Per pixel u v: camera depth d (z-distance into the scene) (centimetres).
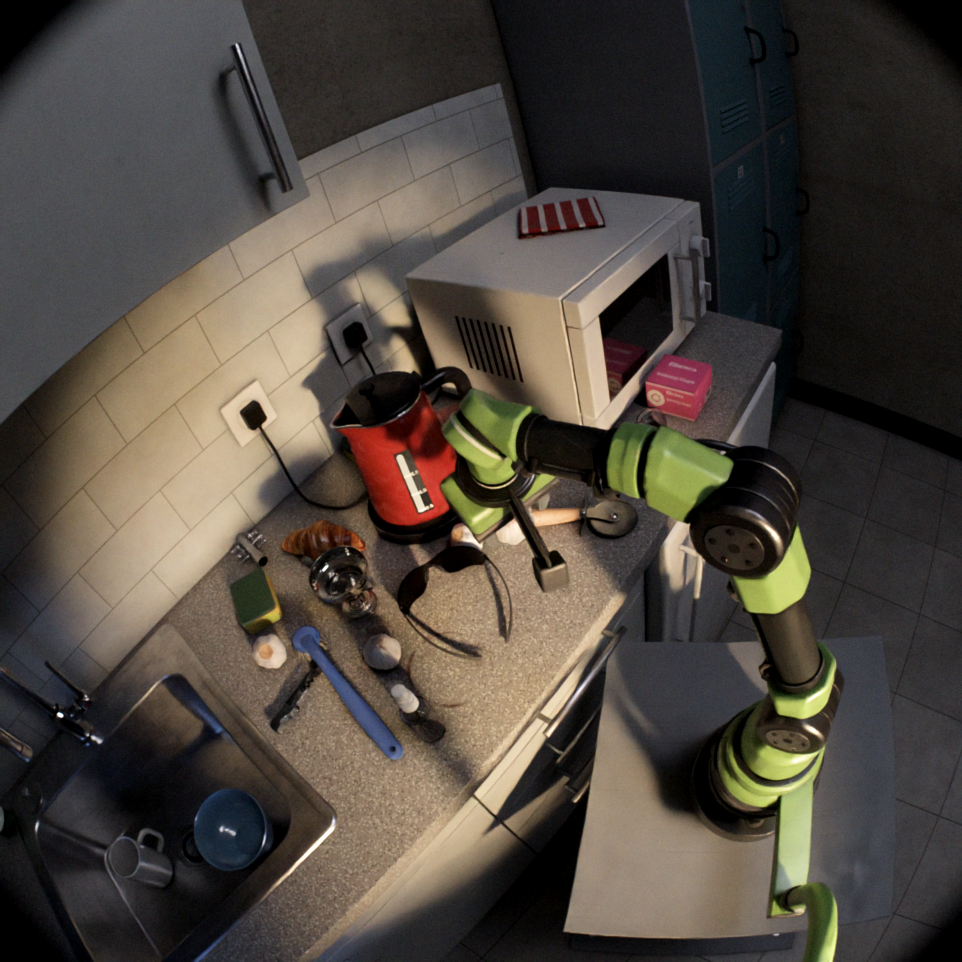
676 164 101.5
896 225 142.1
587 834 67.0
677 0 72.6
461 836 76.9
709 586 122.0
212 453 89.9
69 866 62.2
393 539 90.1
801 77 128.5
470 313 92.5
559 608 75.9
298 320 94.3
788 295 173.9
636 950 102.5
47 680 73.2
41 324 37.4
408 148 96.9
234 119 43.7
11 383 36.7
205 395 85.4
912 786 108.3
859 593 155.1
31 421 62.9
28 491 65.1
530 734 81.1
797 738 43.5
